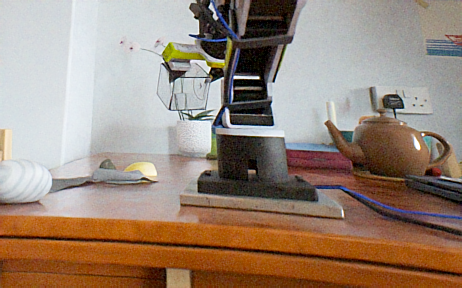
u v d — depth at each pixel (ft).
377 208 1.791
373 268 1.391
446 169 4.334
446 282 1.366
